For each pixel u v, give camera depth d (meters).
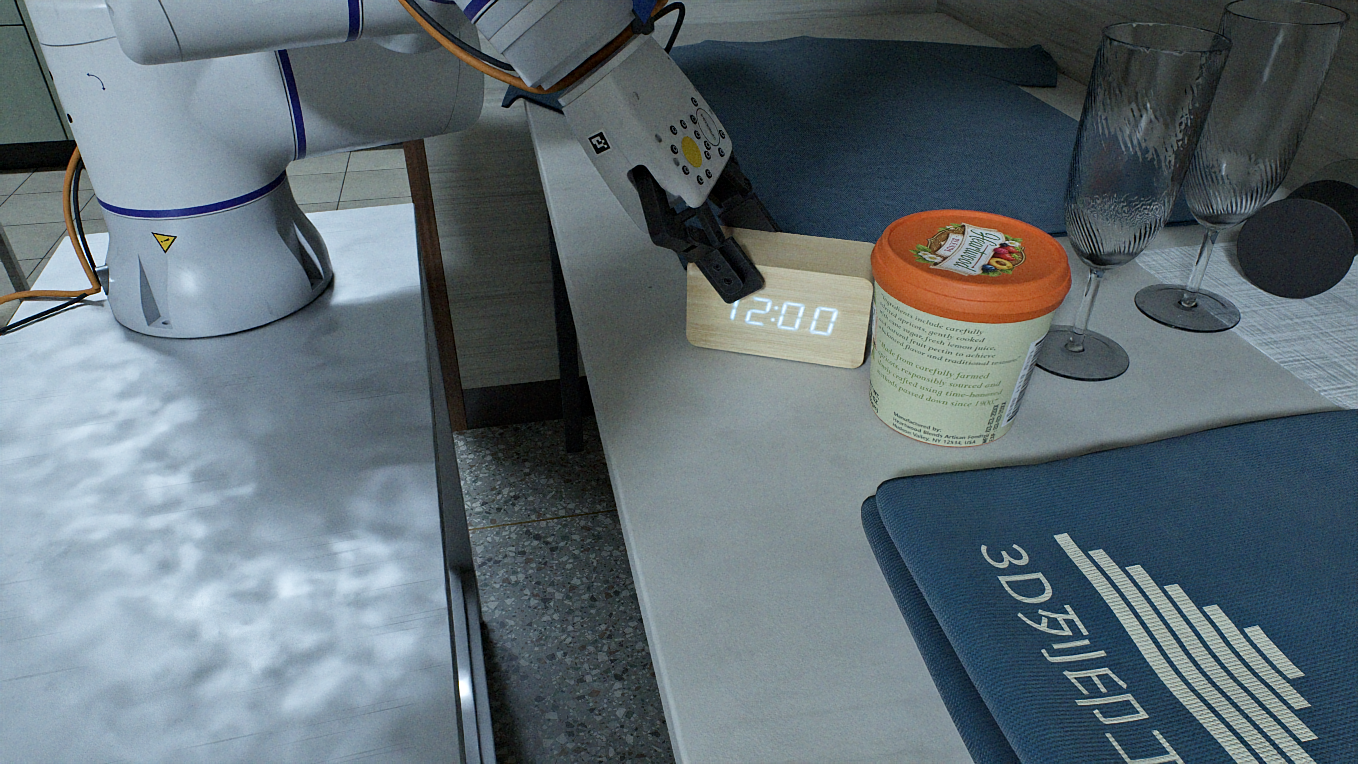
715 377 0.629
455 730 0.494
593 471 1.769
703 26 1.454
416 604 0.567
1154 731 0.361
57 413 0.729
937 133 1.029
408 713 0.502
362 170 3.051
